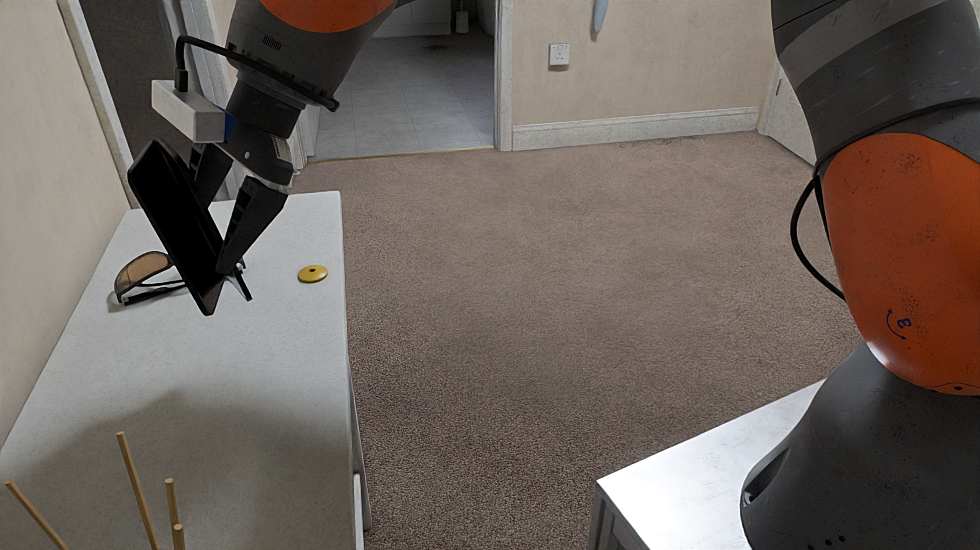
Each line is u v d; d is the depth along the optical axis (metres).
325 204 1.002
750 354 1.916
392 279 2.239
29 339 0.716
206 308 0.603
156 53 2.071
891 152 0.481
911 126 0.474
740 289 2.188
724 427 0.864
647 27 2.954
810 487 0.651
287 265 0.861
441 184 2.842
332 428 0.626
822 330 2.008
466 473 1.562
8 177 0.713
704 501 0.769
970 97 0.466
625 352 1.924
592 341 1.966
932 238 0.452
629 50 2.997
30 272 0.734
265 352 0.717
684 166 2.993
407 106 3.651
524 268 2.295
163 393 0.665
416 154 3.105
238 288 0.629
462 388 1.800
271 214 0.569
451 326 2.026
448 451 1.617
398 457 1.602
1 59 0.728
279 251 0.890
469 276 2.254
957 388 0.472
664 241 2.445
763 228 2.525
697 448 0.834
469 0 5.196
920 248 0.456
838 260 0.522
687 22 2.980
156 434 0.620
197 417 0.638
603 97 3.101
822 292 2.174
